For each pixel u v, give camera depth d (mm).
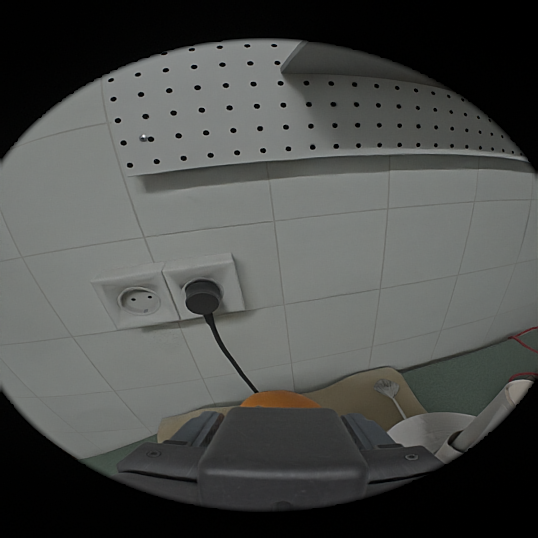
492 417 103
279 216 303
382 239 345
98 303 315
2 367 336
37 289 291
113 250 287
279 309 372
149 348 365
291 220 308
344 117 239
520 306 496
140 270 276
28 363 341
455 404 325
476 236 374
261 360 417
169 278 275
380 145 259
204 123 222
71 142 224
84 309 316
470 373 376
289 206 300
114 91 191
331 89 223
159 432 331
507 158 315
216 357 396
